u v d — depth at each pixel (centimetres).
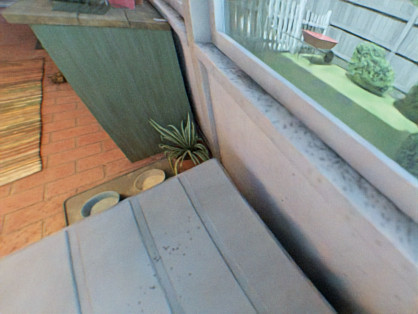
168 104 77.5
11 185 54.1
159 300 24.2
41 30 36.9
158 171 78.9
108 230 28.4
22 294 18.8
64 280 21.4
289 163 34.6
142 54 58.5
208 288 27.6
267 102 32.7
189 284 27.1
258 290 29.7
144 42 56.8
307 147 26.1
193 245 31.8
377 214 20.3
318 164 23.9
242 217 39.2
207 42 48.3
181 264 28.8
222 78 37.7
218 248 33.2
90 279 22.7
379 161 21.9
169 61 66.9
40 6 38.4
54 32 39.0
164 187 38.2
